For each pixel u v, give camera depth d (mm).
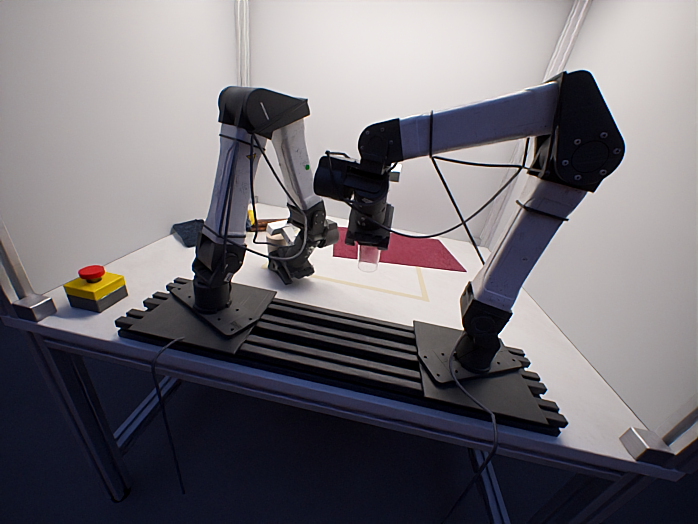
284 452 1036
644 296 535
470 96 1048
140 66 682
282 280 705
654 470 427
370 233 502
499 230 1179
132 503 842
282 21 1032
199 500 873
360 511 909
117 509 825
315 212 603
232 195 451
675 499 1086
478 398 436
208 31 893
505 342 649
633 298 556
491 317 424
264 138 444
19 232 507
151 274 685
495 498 816
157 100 751
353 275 835
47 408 1049
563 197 335
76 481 869
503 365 499
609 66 738
